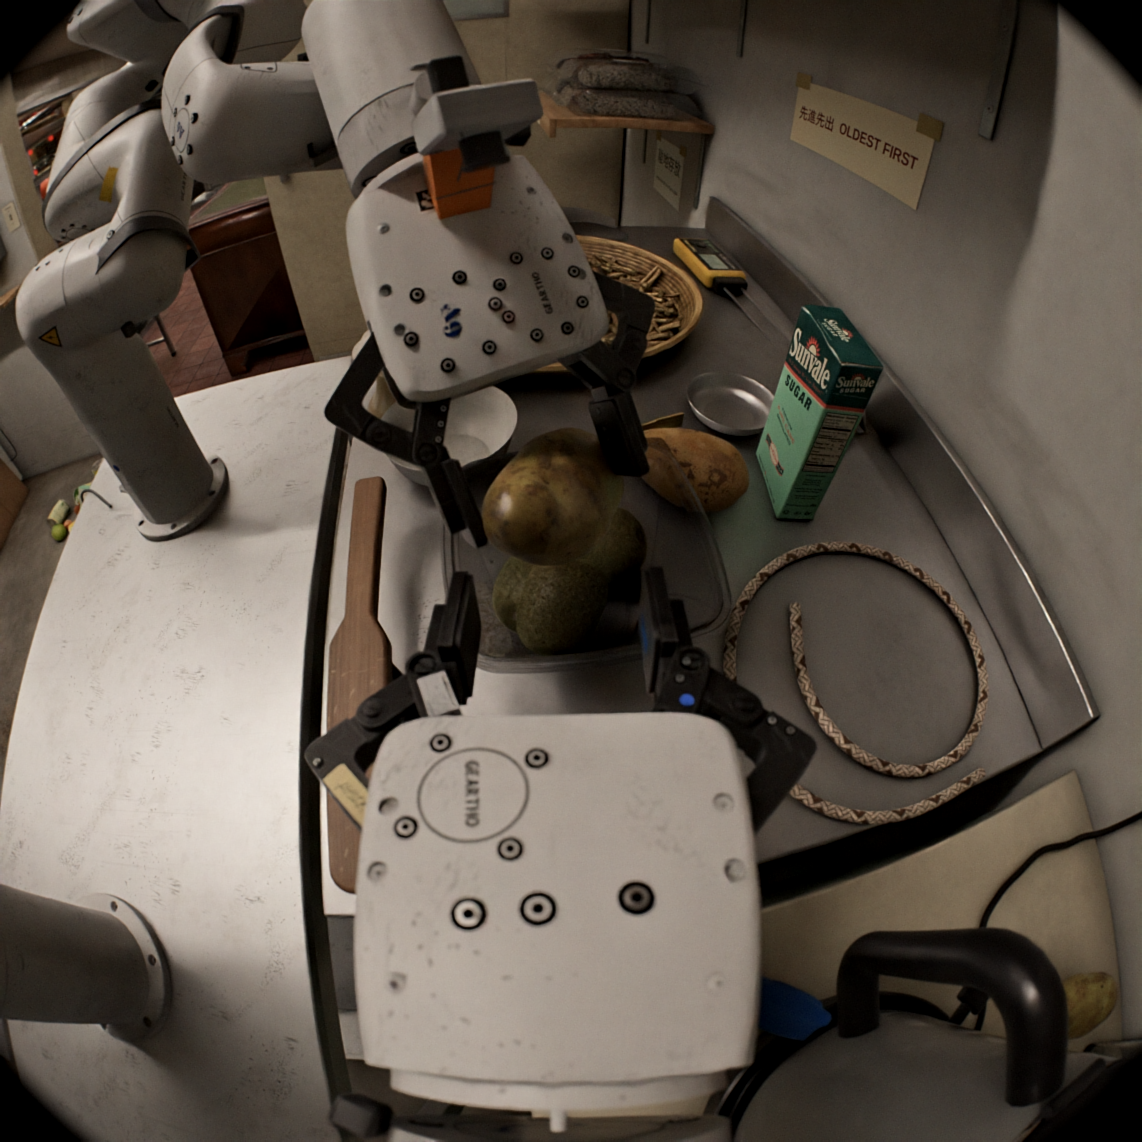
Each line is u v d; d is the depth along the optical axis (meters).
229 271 1.731
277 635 0.422
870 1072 0.148
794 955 0.266
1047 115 0.205
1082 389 0.288
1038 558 0.369
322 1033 0.254
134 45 0.208
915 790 0.341
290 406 0.599
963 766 0.348
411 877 0.111
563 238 0.217
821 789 0.348
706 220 0.909
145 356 0.380
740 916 0.103
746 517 0.491
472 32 0.976
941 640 0.415
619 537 0.397
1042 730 0.349
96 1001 0.180
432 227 0.194
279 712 0.384
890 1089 0.127
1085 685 0.308
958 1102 0.092
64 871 0.279
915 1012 0.218
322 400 0.603
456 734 0.144
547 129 0.797
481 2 0.925
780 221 0.691
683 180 1.005
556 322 0.223
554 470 0.245
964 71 0.261
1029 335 0.331
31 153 3.058
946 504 0.470
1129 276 0.205
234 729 0.373
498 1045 0.080
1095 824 0.282
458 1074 0.075
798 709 0.384
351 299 1.619
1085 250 0.238
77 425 1.710
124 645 0.409
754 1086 0.199
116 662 0.398
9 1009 0.107
